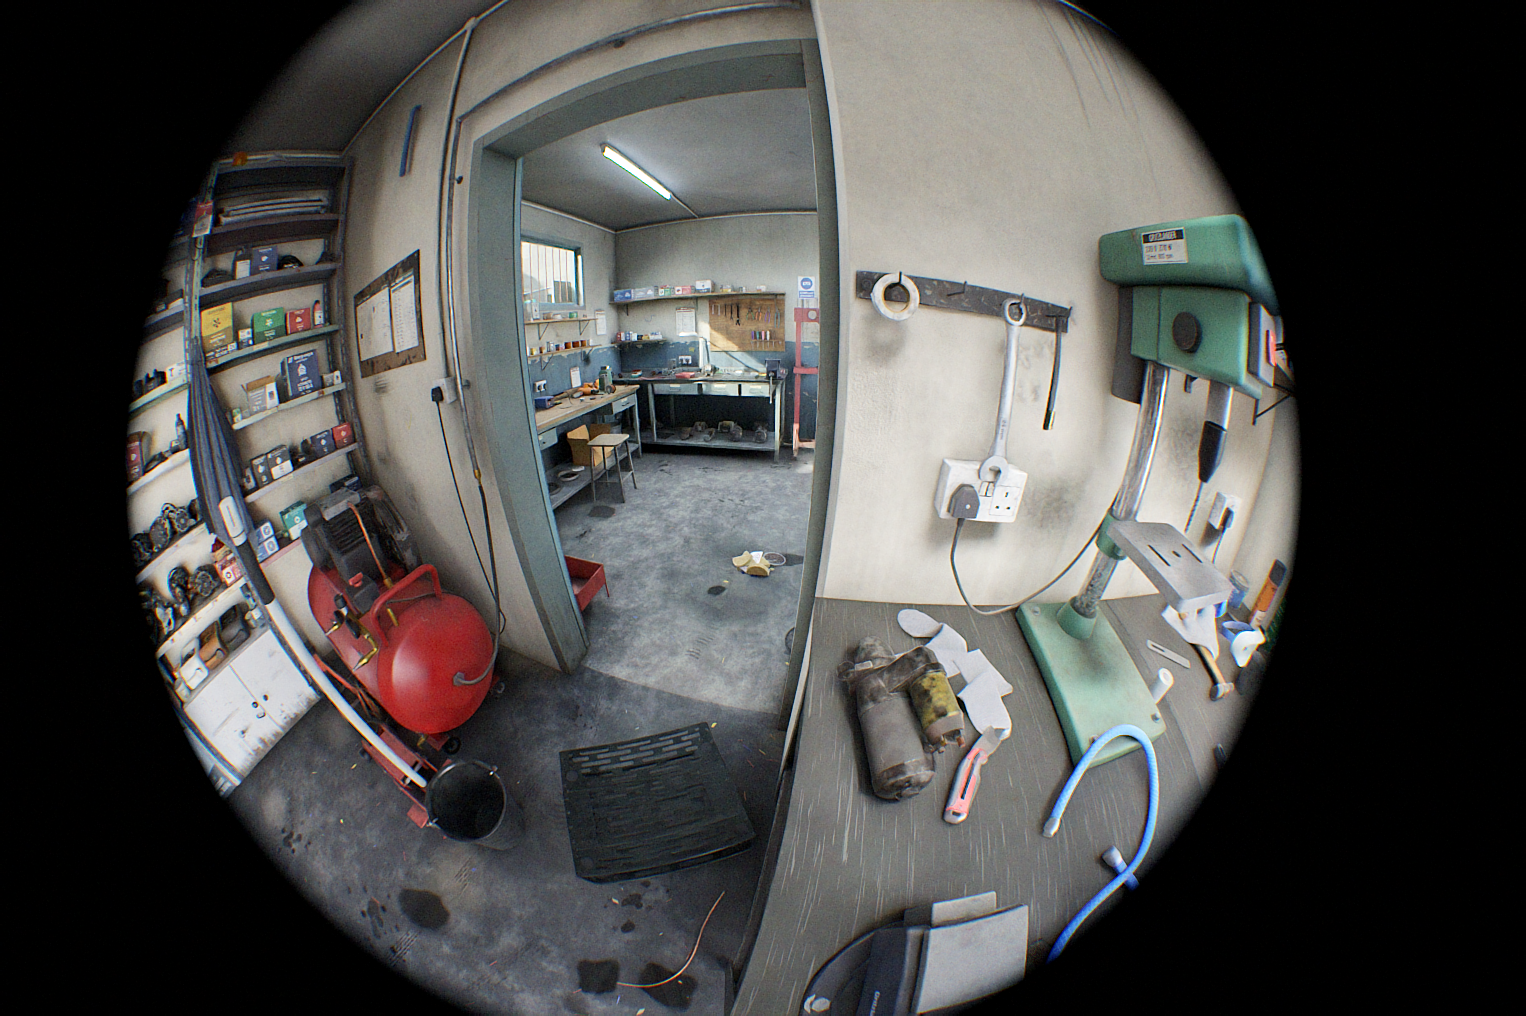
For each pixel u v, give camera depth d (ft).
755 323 13.126
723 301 13.122
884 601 2.043
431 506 4.314
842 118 1.159
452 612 3.118
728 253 12.410
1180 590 0.480
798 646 3.273
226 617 1.629
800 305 12.475
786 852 0.788
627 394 12.245
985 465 1.426
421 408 3.658
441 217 2.630
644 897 1.887
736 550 7.934
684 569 7.339
